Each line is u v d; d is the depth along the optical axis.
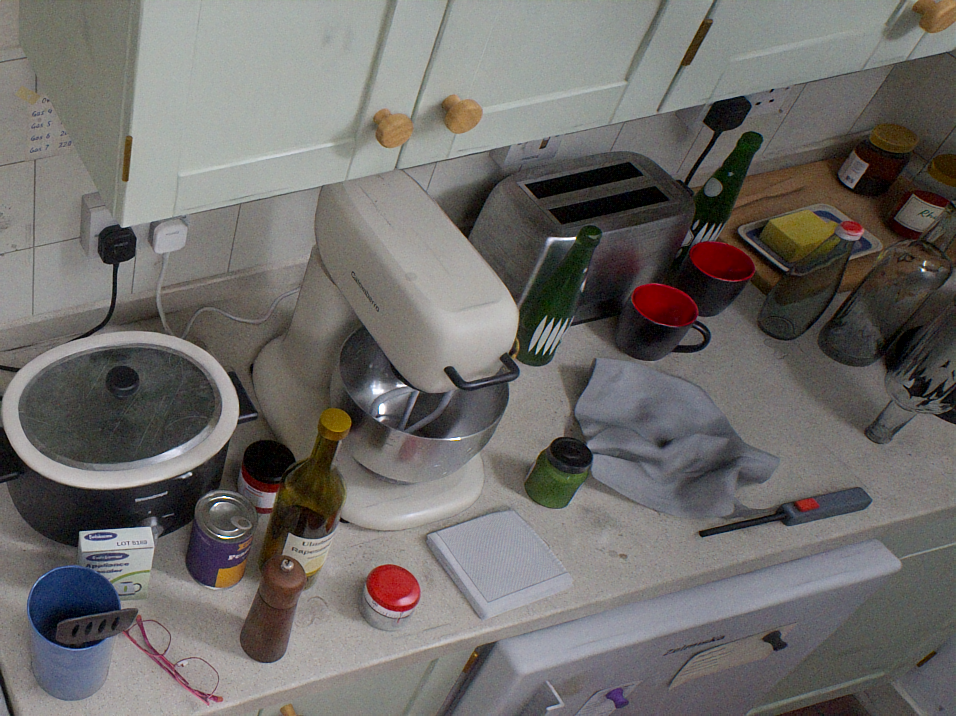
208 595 1.444
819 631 1.649
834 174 1.947
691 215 1.649
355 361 1.538
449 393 1.481
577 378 1.683
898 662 2.134
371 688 1.522
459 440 1.373
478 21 1.082
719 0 1.159
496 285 1.320
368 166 1.180
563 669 1.471
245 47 1.030
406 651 1.396
